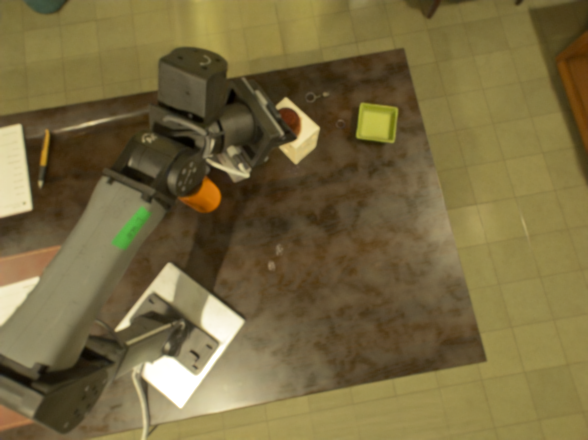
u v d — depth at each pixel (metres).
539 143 1.802
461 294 0.752
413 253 0.769
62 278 0.314
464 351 0.732
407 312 0.747
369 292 0.755
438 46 1.907
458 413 1.582
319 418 1.585
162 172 0.343
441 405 1.589
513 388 1.598
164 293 0.747
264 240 0.778
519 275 1.686
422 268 0.763
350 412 1.588
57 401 0.304
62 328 0.303
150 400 0.722
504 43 1.905
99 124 0.831
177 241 0.780
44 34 1.947
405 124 0.822
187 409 0.718
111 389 0.727
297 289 0.758
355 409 1.590
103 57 1.919
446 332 0.739
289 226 0.783
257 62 1.904
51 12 1.946
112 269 0.330
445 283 0.757
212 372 0.730
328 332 0.741
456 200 1.755
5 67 1.914
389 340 0.737
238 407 0.718
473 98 1.851
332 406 1.593
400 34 1.923
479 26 1.925
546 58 1.885
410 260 0.766
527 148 1.798
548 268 1.691
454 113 1.837
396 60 0.852
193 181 0.394
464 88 1.861
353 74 0.847
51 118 0.835
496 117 1.830
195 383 0.714
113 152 0.819
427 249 0.770
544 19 1.926
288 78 0.847
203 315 0.738
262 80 0.847
